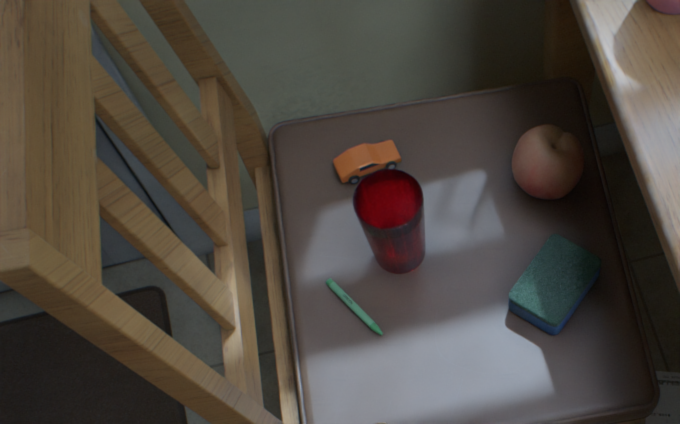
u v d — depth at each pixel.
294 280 1.022
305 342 0.997
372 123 1.087
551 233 1.037
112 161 1.303
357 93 1.306
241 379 0.846
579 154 1.001
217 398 0.754
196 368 0.723
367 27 1.194
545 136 0.990
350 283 1.022
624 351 0.988
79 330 0.603
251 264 1.553
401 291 1.018
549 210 1.047
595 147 1.074
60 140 0.598
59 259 0.555
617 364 0.984
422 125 1.086
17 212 0.537
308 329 1.002
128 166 1.330
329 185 1.062
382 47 1.235
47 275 0.538
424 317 1.007
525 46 1.308
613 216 1.044
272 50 1.188
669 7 0.772
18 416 1.465
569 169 0.994
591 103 1.475
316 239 1.039
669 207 0.722
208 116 0.941
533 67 1.355
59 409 1.468
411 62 1.277
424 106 1.094
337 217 1.049
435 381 0.982
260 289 1.537
